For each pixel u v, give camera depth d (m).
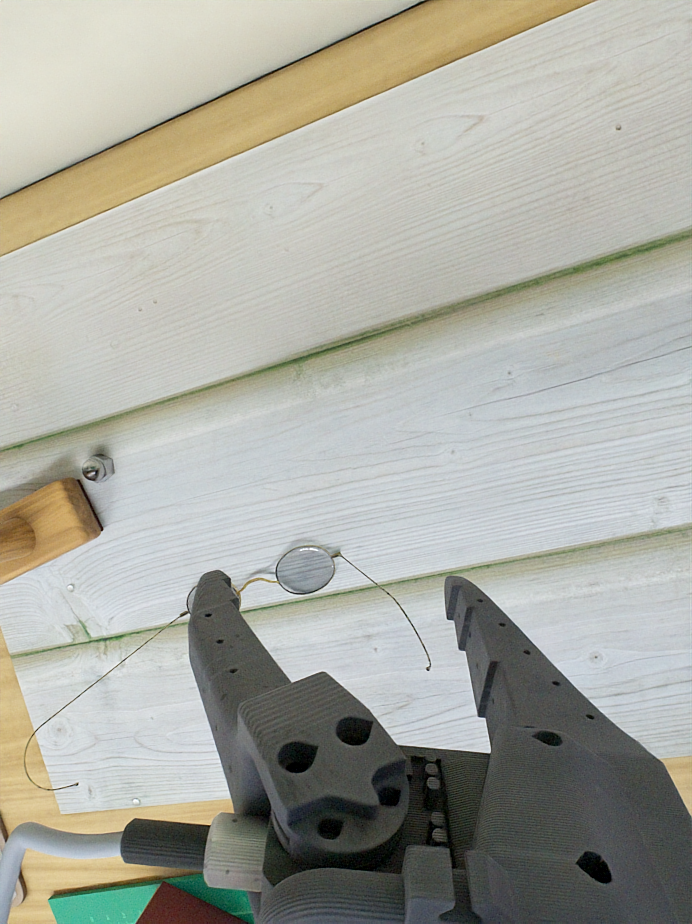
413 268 0.224
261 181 0.234
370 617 0.248
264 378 0.245
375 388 0.234
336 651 0.254
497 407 0.223
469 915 0.070
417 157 0.218
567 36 0.201
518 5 0.205
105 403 0.265
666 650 0.220
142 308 0.254
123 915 0.301
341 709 0.097
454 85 0.212
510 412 0.223
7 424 0.280
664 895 0.081
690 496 0.211
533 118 0.207
